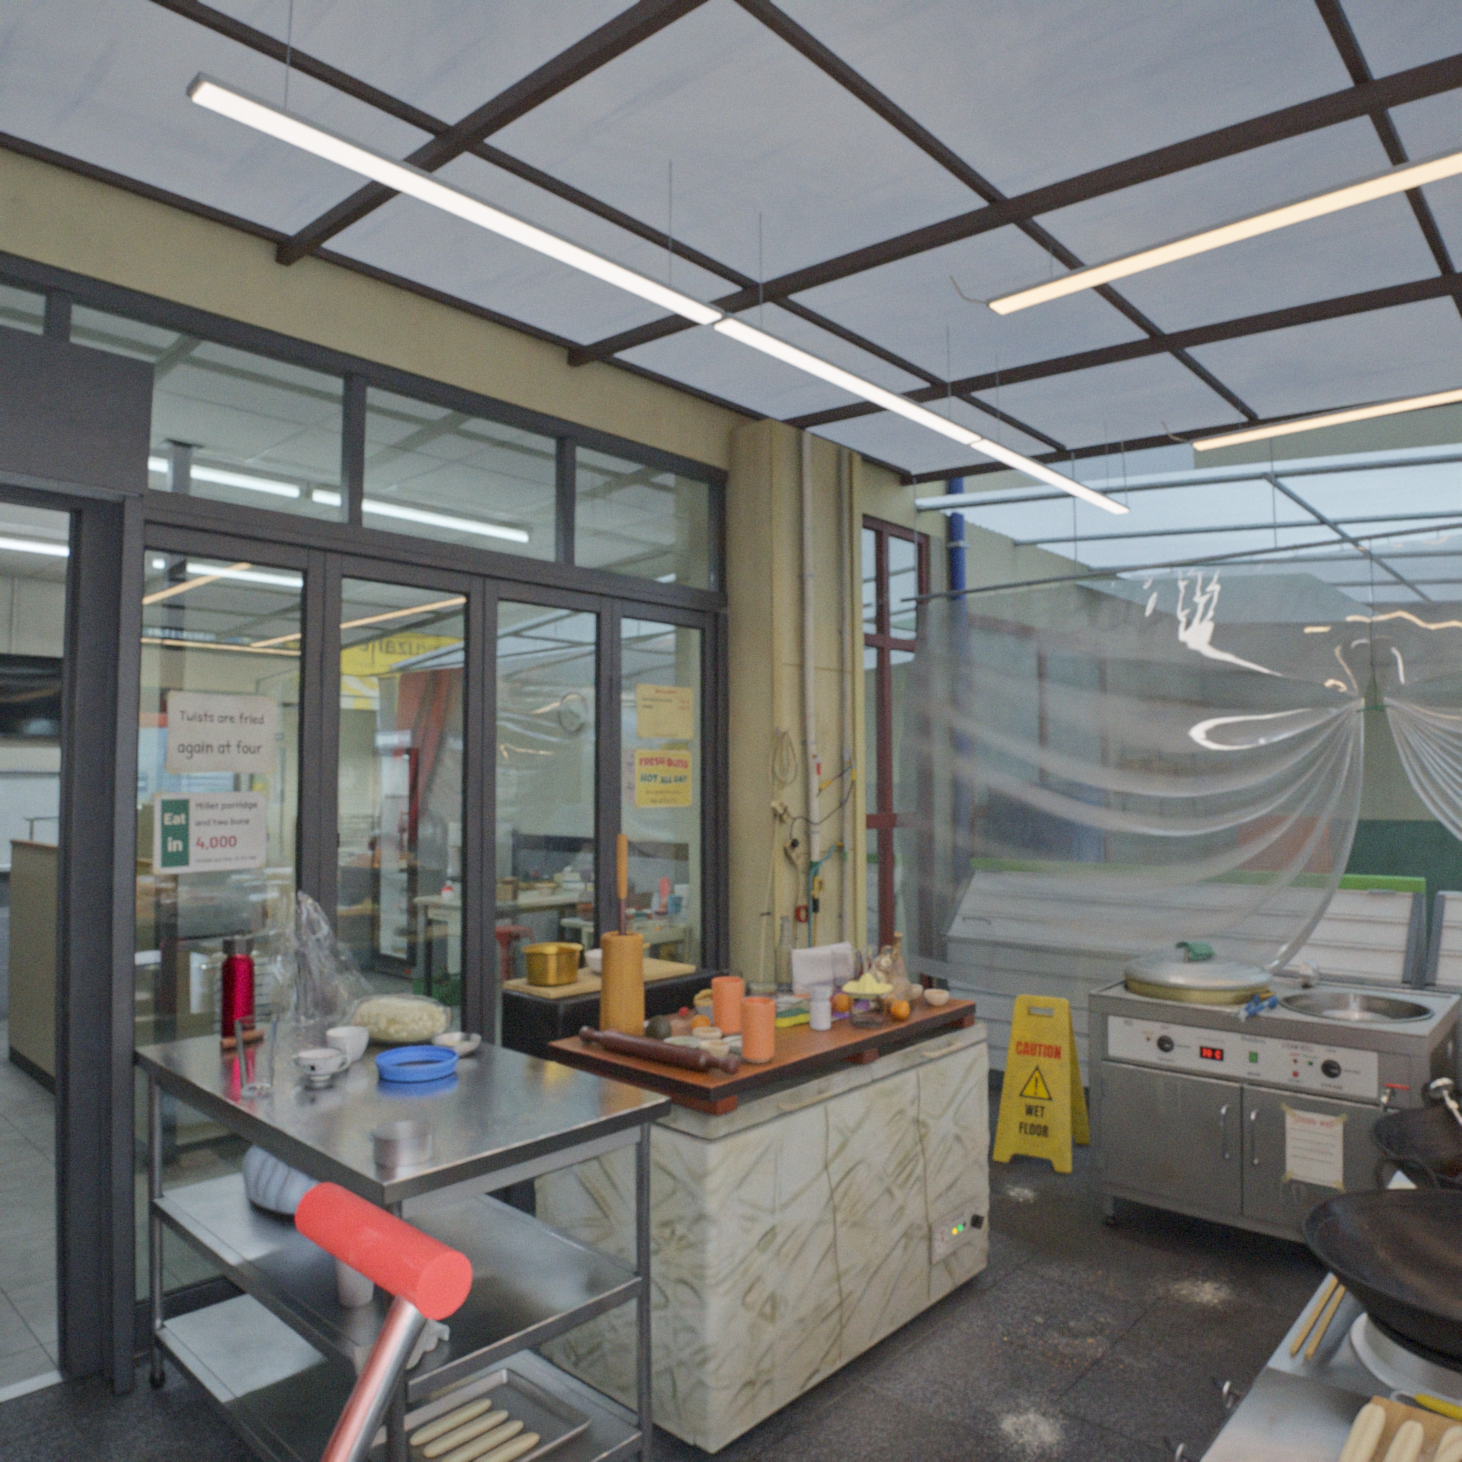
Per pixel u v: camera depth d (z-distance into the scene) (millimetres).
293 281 2969
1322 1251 1690
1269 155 2339
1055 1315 2797
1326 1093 2938
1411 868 7409
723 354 3780
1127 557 6544
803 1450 2227
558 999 2780
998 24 1956
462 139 2285
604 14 1975
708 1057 2284
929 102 2219
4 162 2427
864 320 3421
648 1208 2115
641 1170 2115
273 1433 2050
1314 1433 1320
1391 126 2152
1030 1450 2212
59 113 2324
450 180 2617
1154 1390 2425
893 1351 2631
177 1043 2542
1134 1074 3301
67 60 2126
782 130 2351
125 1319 2415
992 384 3745
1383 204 2513
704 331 3570
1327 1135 2911
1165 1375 2488
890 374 3917
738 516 4285
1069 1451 2204
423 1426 2082
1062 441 4668
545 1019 2774
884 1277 2627
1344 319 3204
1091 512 5354
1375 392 3827
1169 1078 3225
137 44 2076
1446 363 3501
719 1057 2278
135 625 2512
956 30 1981
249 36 2017
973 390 3814
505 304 3393
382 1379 365
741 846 4206
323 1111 2030
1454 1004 3145
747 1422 2235
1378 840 7563
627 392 3921
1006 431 4559
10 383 2299
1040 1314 2802
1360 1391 1515
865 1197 2576
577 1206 2471
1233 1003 3255
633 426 3938
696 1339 2189
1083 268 2200
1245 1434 1326
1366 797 7633
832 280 2946
